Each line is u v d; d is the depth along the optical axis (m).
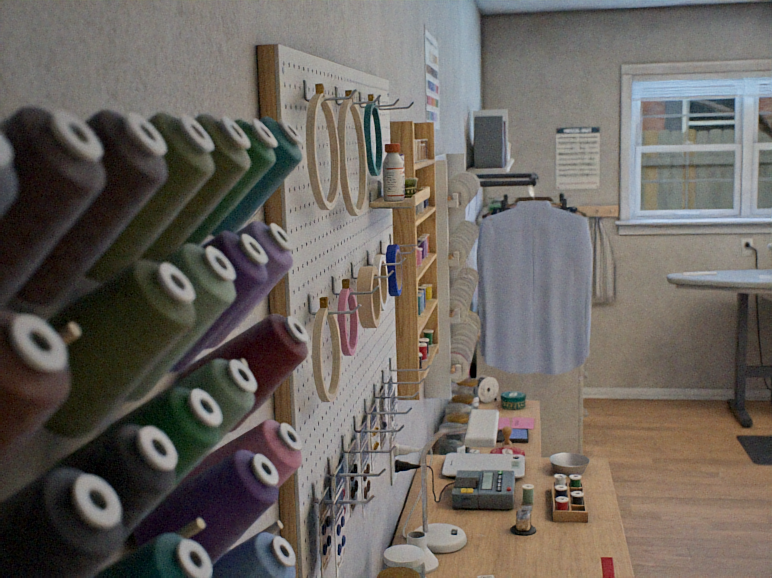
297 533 1.216
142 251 0.596
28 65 0.614
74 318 0.534
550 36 6.106
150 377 0.624
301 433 1.220
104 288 0.536
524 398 3.498
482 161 4.719
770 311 6.182
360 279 1.521
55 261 0.498
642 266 6.257
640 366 6.367
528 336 4.094
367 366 1.709
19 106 0.603
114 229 0.507
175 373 0.828
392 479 2.166
